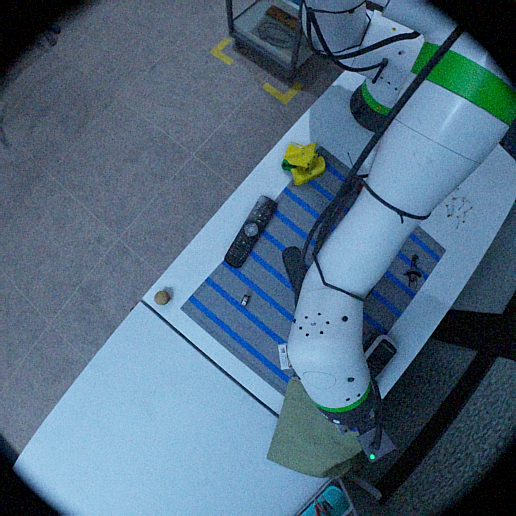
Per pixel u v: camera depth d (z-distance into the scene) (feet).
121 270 4.614
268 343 2.184
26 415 4.376
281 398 2.150
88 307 4.557
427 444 2.285
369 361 1.989
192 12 5.089
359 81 2.395
